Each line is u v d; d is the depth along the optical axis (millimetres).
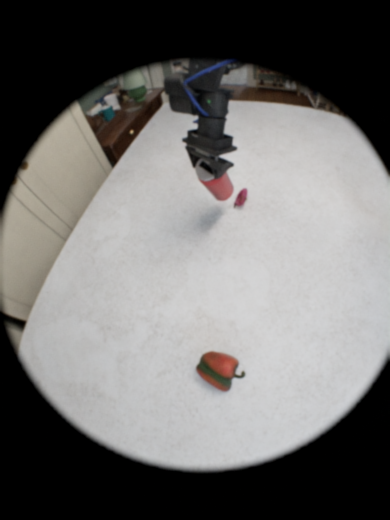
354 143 751
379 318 414
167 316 479
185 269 535
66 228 794
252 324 449
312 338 418
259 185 658
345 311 435
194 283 513
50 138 606
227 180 457
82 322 493
